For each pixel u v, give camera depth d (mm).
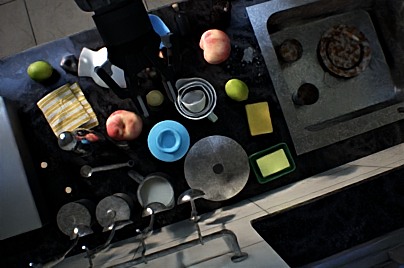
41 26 1851
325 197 714
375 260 707
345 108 1245
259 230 703
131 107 1026
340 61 1250
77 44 1024
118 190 1013
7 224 893
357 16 1264
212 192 939
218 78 1044
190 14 1048
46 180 1002
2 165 899
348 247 713
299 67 1241
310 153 1050
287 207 721
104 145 975
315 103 1239
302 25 1248
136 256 760
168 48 568
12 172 900
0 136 902
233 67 1048
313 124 1234
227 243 643
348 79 1250
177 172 1025
